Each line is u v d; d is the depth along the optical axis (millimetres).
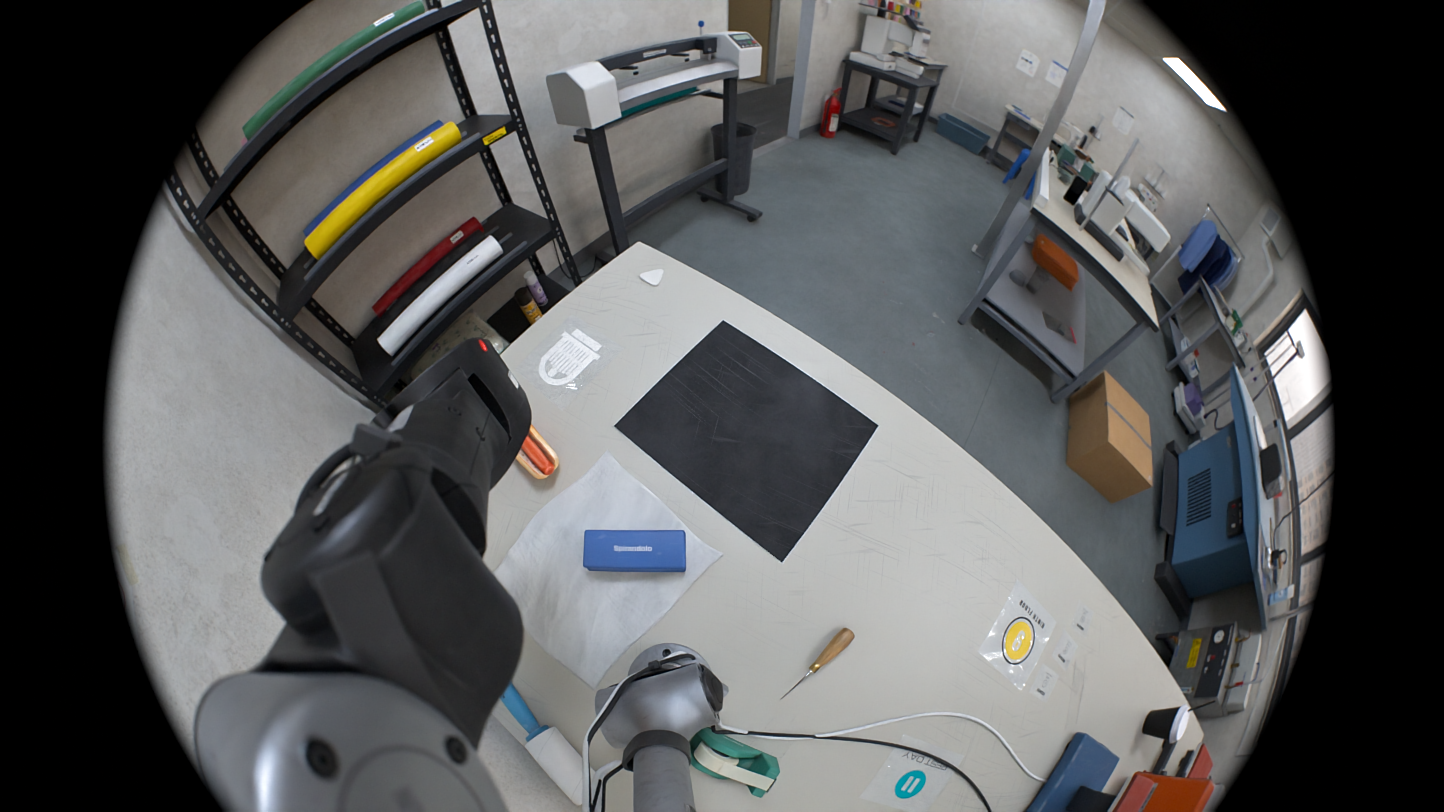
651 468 506
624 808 331
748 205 1931
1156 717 242
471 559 91
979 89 2117
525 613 430
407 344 910
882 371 1501
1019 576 438
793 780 350
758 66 1073
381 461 74
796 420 531
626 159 1474
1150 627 962
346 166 525
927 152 2454
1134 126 967
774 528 475
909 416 535
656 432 524
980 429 1404
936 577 446
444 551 78
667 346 579
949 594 436
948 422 1415
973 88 2156
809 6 1246
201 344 156
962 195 2165
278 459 319
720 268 1716
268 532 227
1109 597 405
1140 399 1504
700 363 566
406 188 572
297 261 538
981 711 366
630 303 614
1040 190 873
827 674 406
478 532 121
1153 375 1600
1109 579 1111
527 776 325
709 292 622
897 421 532
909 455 512
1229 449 704
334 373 736
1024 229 1009
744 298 616
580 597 439
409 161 547
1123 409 1118
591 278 641
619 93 844
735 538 472
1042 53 1174
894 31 1460
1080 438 1278
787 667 411
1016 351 1574
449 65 541
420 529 72
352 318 891
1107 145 1449
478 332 1261
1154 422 1441
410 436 113
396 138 610
